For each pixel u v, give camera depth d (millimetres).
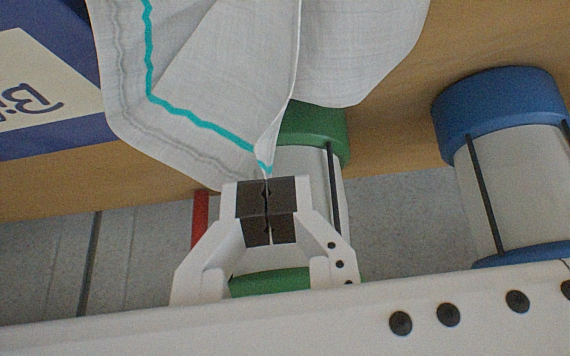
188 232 465
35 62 196
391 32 193
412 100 290
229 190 145
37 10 169
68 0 171
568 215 219
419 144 355
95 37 185
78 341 100
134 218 480
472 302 107
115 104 209
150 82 218
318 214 137
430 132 336
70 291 447
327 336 101
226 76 181
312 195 225
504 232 227
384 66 208
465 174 257
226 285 124
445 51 244
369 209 458
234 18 175
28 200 377
